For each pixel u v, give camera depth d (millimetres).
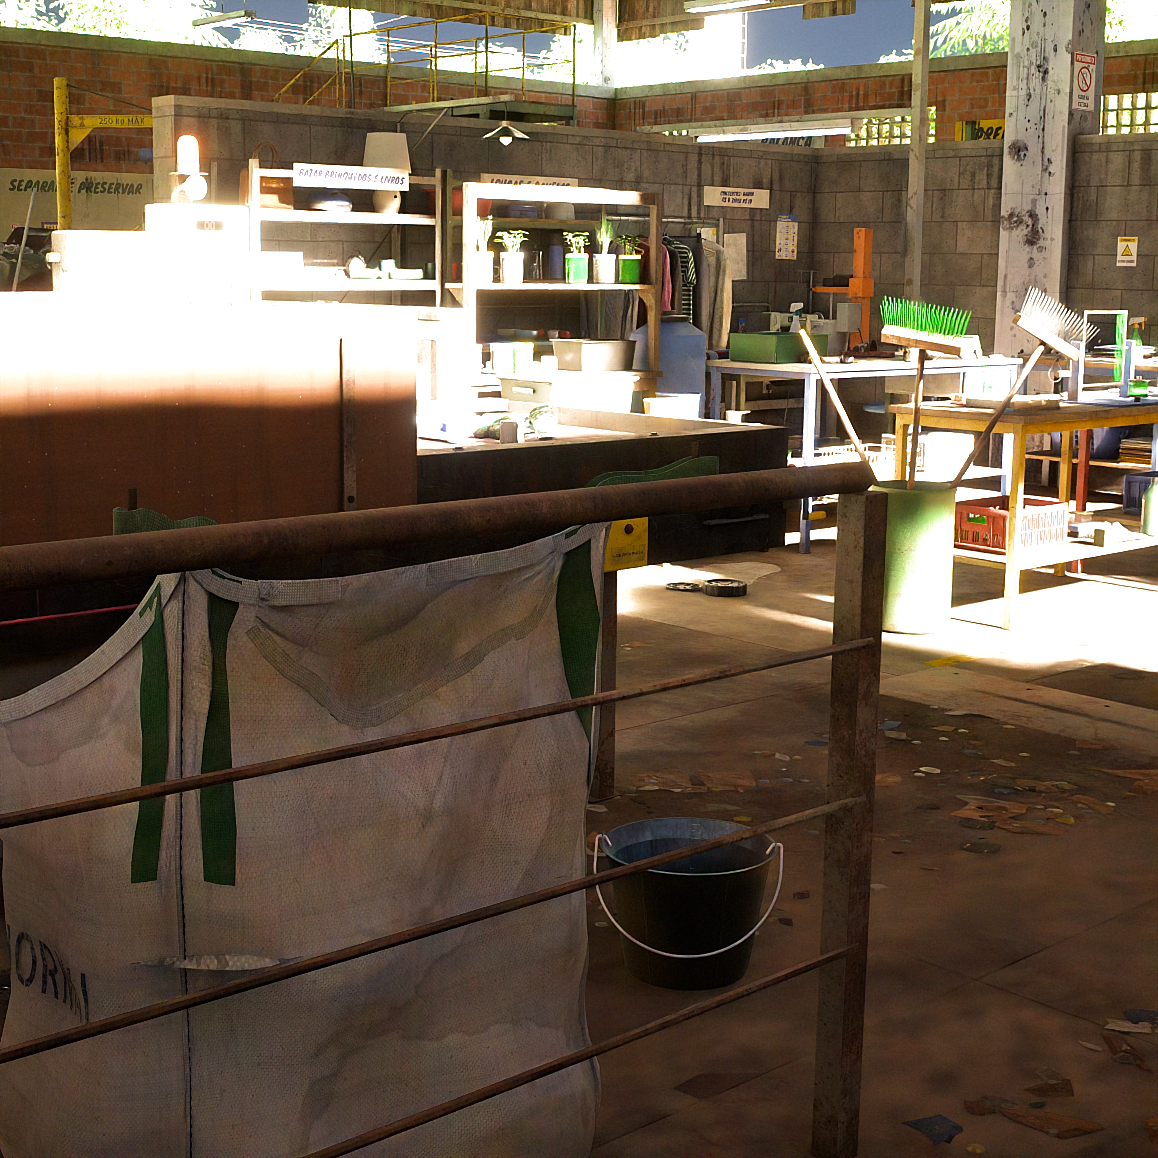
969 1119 2648
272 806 1965
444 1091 2151
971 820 4104
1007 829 4037
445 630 2086
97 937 1950
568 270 7827
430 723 2105
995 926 3441
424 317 7220
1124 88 21542
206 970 1955
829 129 9627
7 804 2102
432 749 2099
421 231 9655
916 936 3385
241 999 1984
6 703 2048
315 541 1752
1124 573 7550
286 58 24057
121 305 4527
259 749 1955
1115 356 9667
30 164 21840
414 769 2082
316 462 3518
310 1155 1850
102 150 22463
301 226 9133
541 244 10247
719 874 3030
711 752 4667
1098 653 5943
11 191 21709
